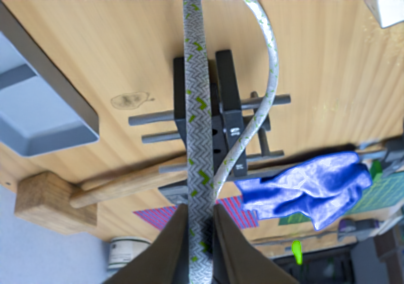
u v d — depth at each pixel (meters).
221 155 0.275
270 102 0.222
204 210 0.087
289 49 0.254
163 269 0.059
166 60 0.259
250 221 0.659
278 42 0.247
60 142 0.320
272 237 0.808
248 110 0.325
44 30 0.218
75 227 0.457
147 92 0.292
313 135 0.375
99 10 0.210
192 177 0.087
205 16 0.223
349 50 0.255
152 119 0.239
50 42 0.229
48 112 0.302
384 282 1.947
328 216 0.480
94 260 0.695
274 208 0.557
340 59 0.265
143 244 0.722
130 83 0.280
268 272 0.057
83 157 0.388
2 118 0.297
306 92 0.304
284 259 1.966
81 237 0.665
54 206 0.399
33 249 0.501
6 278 0.418
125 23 0.223
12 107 0.289
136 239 0.717
